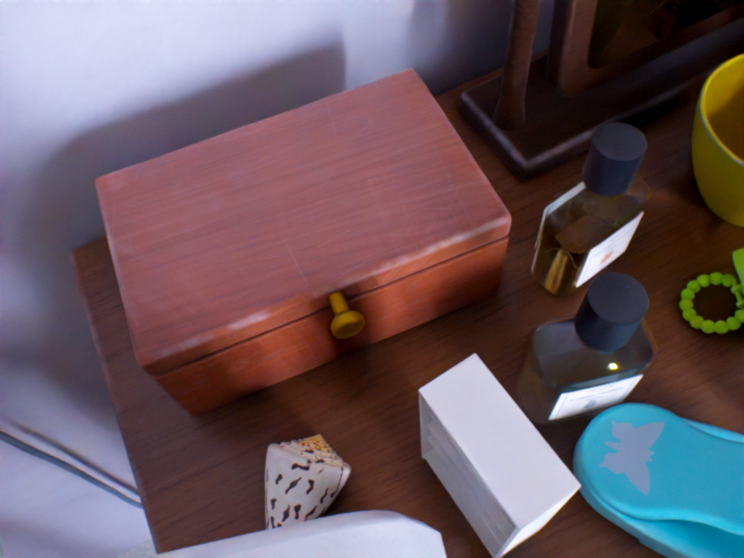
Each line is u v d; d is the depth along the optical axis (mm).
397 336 371
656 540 291
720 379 344
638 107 421
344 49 431
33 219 423
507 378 353
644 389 345
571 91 394
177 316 296
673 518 290
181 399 327
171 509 331
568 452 331
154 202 330
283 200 325
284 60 416
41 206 418
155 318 296
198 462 342
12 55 334
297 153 340
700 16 401
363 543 104
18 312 485
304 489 300
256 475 337
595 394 299
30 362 539
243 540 104
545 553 308
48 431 637
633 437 301
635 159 285
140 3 343
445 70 492
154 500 334
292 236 313
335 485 306
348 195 323
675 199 404
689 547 287
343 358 366
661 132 432
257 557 101
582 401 304
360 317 293
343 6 404
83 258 414
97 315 392
